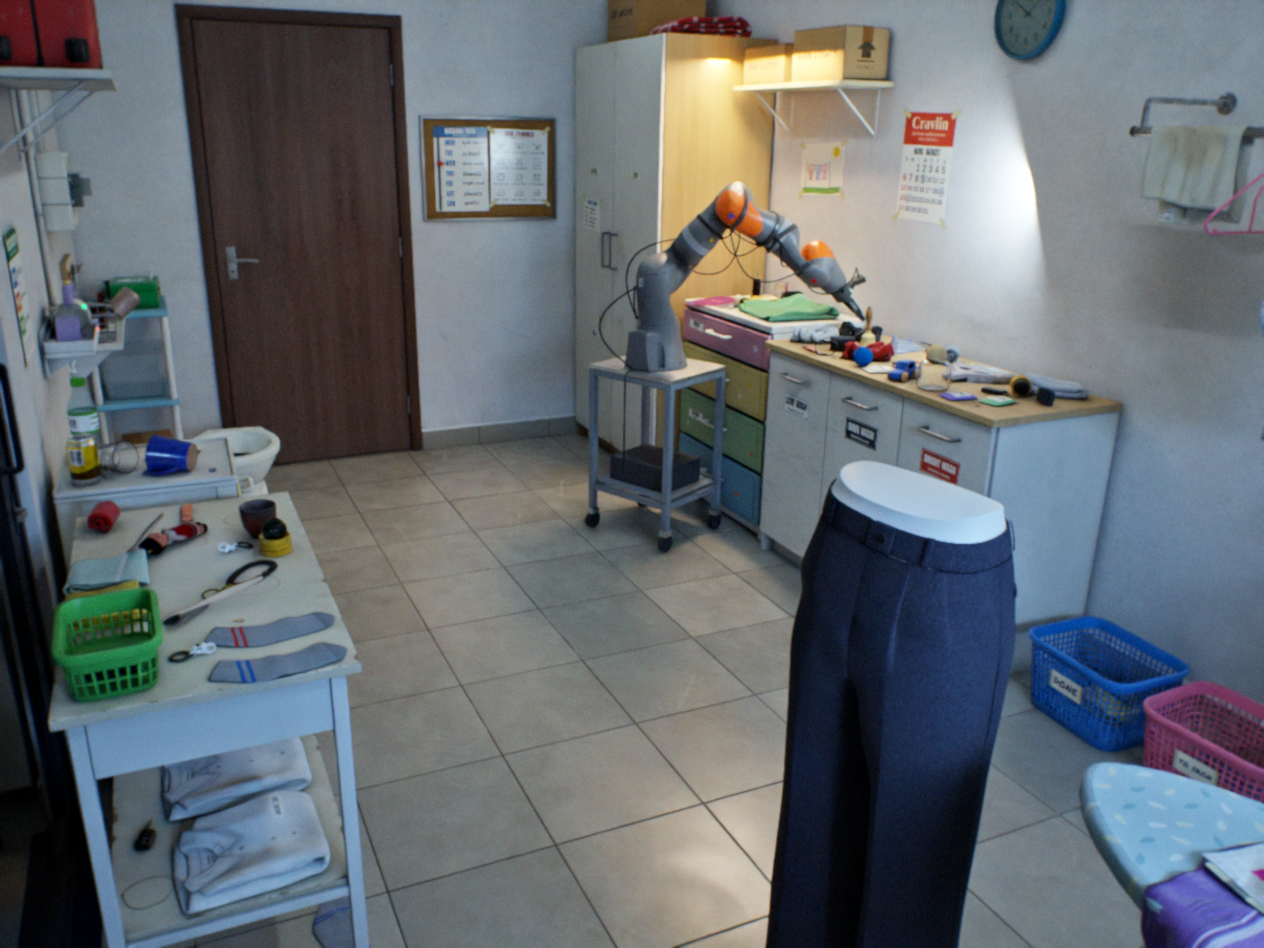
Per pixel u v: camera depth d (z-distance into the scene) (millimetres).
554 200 5249
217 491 2460
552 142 5159
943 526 1325
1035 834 2467
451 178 5002
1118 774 1222
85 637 1721
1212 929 975
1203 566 2873
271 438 4184
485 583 3796
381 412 5225
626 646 3347
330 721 1694
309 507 4527
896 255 3902
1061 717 2916
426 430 5346
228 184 4608
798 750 1561
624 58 4538
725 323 4228
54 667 2355
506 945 2109
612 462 4259
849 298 3890
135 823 1937
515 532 4281
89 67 2228
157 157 4455
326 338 4997
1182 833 1119
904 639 1355
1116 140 2961
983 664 1347
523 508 4554
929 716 1368
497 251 5221
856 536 1408
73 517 2349
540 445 5468
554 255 5355
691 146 4393
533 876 2306
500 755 2753
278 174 4683
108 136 4354
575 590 3750
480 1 4819
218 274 4727
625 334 4889
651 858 2370
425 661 3233
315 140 4705
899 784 1420
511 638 3389
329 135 4723
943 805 1421
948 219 3625
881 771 1425
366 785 2617
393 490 4756
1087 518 3136
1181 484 2906
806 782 1575
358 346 5074
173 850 1857
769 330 3945
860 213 4067
